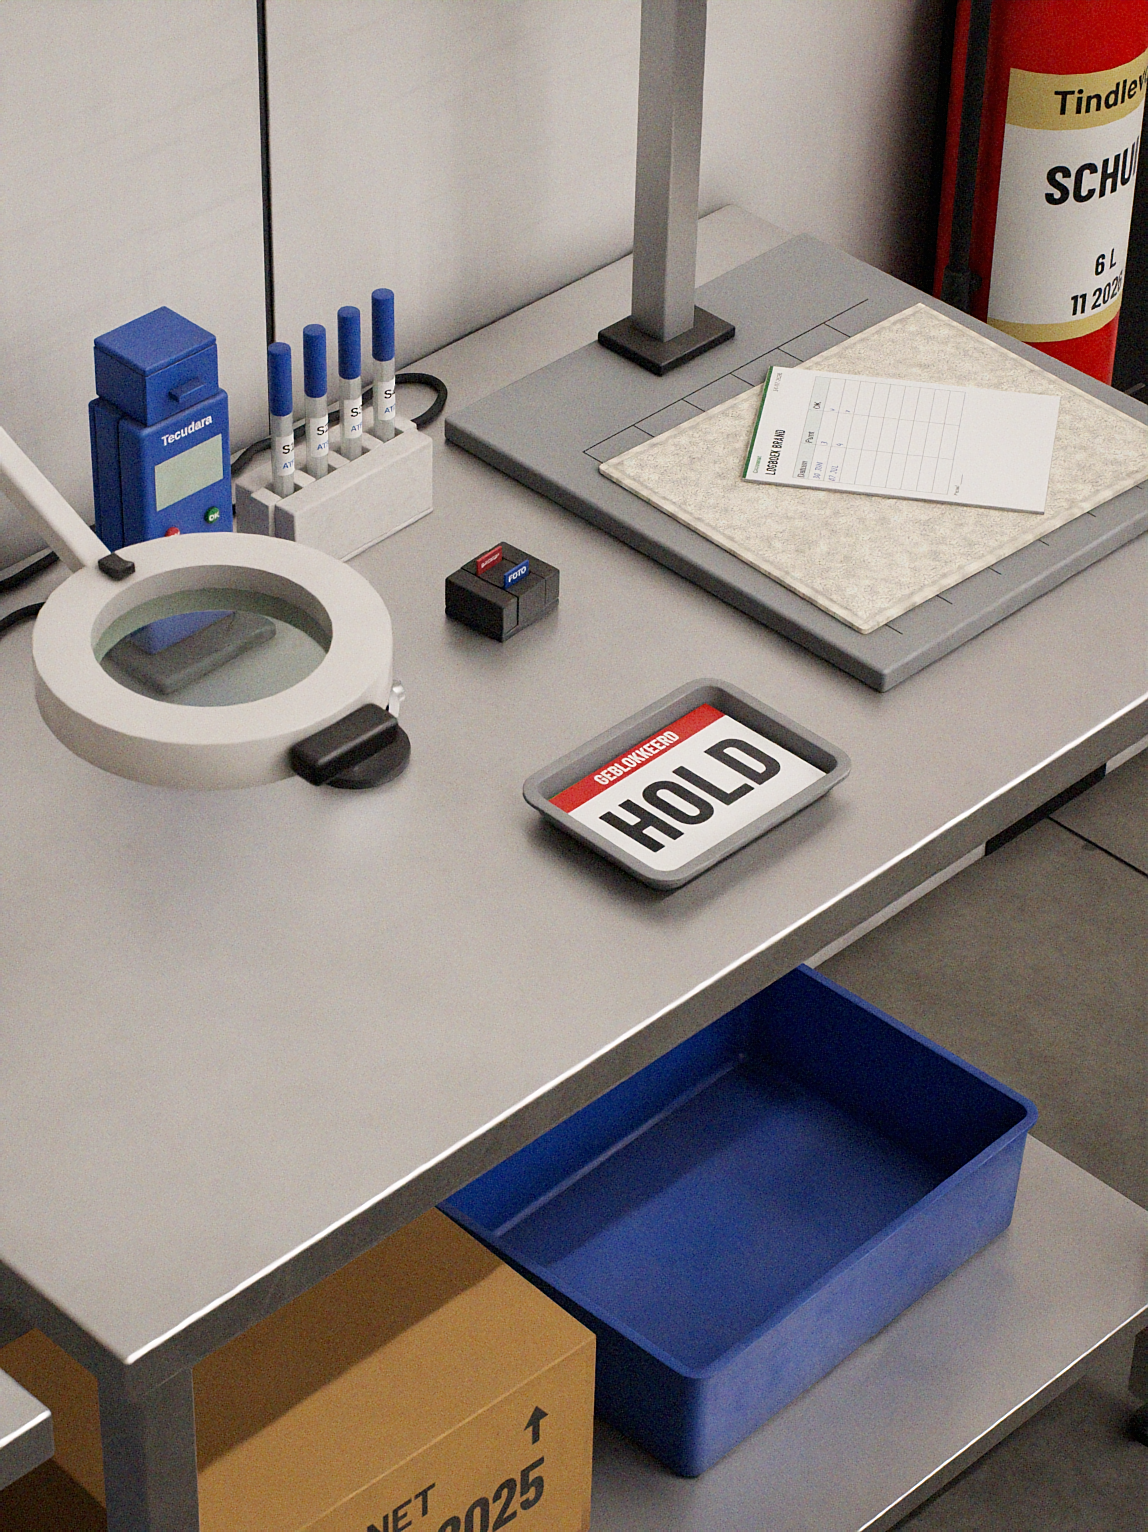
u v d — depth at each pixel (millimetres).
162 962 2465
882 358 2966
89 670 2128
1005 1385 3131
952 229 3282
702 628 2739
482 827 2569
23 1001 2436
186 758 2085
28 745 2634
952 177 3300
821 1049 3352
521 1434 2884
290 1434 2815
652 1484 3050
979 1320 3185
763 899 2515
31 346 2726
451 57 2893
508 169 2993
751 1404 3059
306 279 2890
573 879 2529
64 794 2594
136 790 2597
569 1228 3260
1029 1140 3348
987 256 3300
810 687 2687
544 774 2576
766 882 2528
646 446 2873
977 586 2748
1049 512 2810
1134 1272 3228
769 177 3223
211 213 2791
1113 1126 3658
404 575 2786
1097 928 3875
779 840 2561
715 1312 3187
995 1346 3163
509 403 2924
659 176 2897
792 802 2555
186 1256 2267
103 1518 2771
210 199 2784
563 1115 2404
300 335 2912
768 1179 3305
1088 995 3799
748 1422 3070
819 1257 3235
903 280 3419
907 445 2869
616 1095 3306
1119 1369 3422
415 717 2660
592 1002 2438
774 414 2899
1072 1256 3242
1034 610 2757
